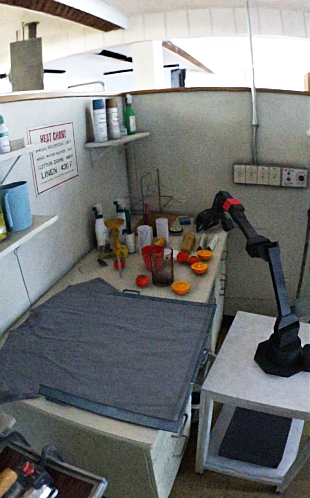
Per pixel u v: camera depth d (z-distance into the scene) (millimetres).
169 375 898
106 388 860
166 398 819
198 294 1303
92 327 1122
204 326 1092
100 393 843
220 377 1041
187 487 1268
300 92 1539
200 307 1200
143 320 1148
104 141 1559
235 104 1715
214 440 1385
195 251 1663
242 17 3000
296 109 1606
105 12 2852
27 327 1124
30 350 1010
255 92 1620
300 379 978
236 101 1704
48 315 1195
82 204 1621
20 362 954
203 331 1068
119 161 1987
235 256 2170
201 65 7266
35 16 2721
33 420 911
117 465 881
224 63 7409
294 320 1032
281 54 5512
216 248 1680
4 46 3658
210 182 1993
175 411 774
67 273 1529
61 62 5744
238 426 1346
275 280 1029
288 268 2081
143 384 871
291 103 1600
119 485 994
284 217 1937
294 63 6449
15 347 1020
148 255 1448
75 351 1008
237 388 986
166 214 2190
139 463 821
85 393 843
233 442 1265
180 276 1443
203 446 1177
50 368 934
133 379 890
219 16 3080
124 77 9969
